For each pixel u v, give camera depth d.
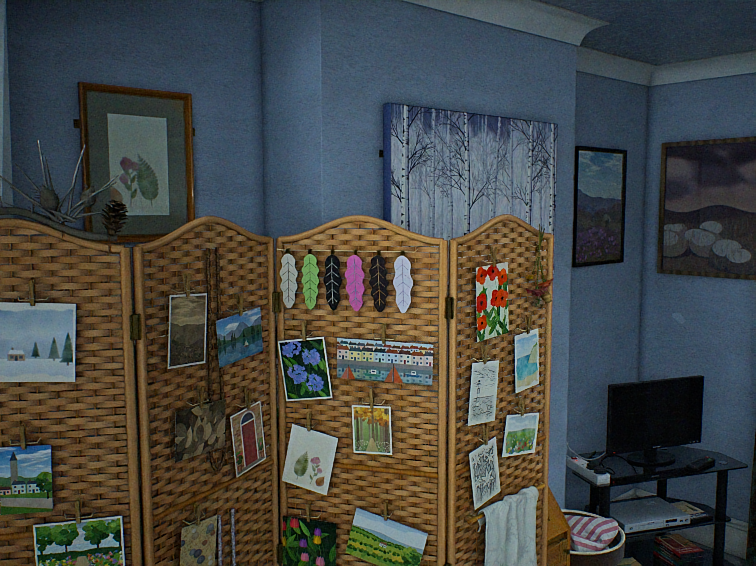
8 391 1.355
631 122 3.920
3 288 1.336
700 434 3.598
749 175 3.635
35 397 1.365
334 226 1.695
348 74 2.207
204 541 1.568
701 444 3.937
